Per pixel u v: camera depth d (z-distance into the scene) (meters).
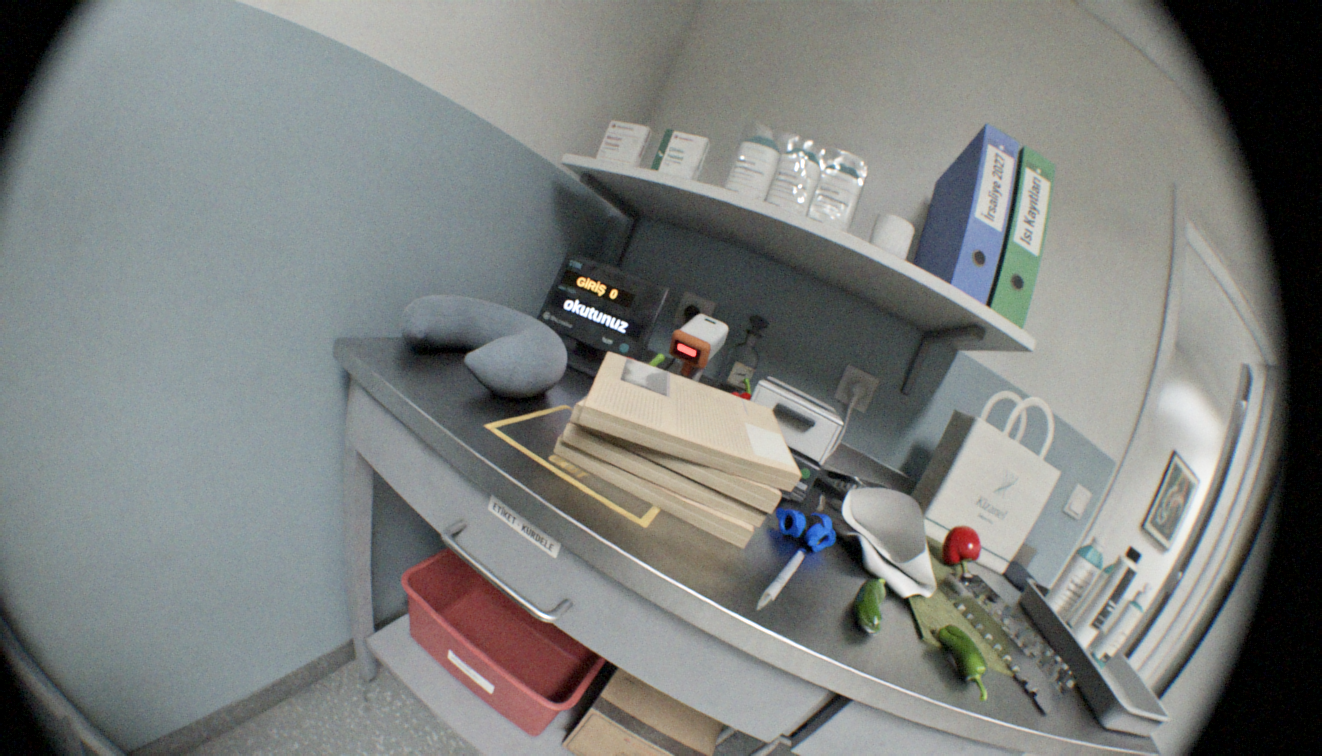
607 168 0.627
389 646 0.647
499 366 0.434
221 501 0.355
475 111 0.484
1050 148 0.446
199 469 0.314
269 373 0.387
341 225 0.401
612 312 0.751
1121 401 0.436
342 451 0.552
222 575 0.366
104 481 0.176
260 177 0.272
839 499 0.529
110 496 0.185
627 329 0.744
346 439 0.499
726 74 0.785
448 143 0.478
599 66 0.640
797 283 0.803
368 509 0.549
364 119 0.347
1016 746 0.140
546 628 0.849
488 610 0.869
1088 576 0.280
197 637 0.314
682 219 0.803
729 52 0.768
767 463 0.342
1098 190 0.391
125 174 0.123
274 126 0.254
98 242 0.122
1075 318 0.498
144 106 0.106
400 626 0.708
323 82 0.272
